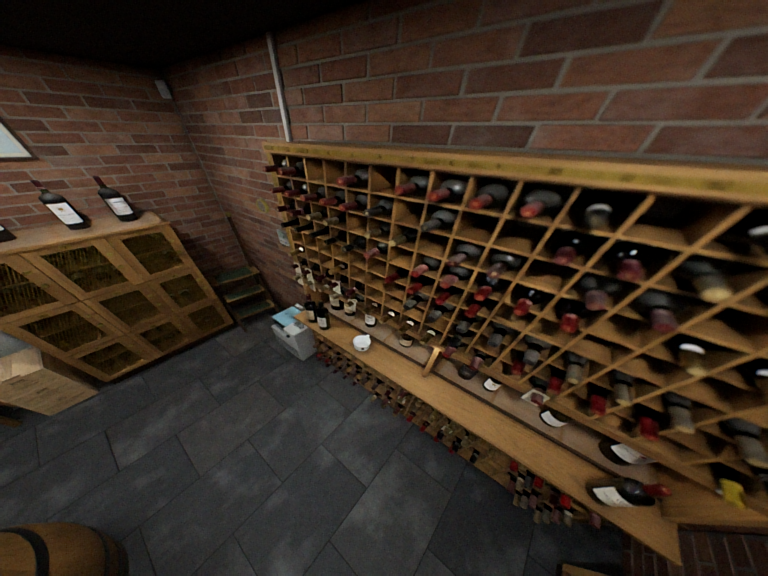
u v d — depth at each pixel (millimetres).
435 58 646
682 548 1027
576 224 496
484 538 1260
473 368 836
